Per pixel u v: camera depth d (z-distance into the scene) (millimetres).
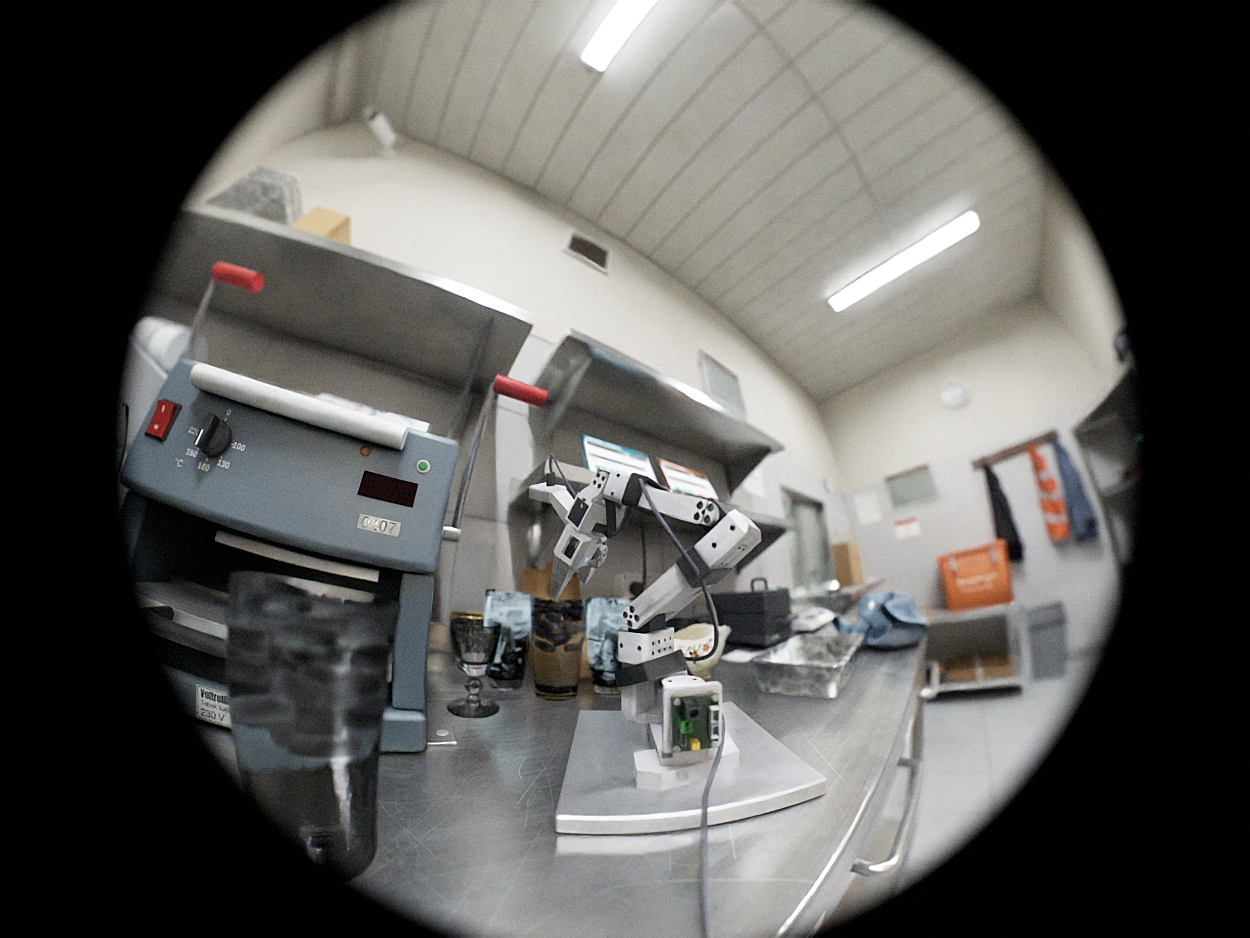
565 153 1043
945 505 1706
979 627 1214
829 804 99
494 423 719
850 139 813
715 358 1630
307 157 474
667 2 420
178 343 160
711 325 1792
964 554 1235
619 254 1437
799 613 796
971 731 638
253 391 132
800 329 2075
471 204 914
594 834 100
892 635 361
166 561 83
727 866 71
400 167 739
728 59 617
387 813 77
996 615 1137
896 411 2223
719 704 165
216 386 110
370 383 544
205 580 122
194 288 220
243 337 348
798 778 123
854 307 1790
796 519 1793
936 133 604
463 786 125
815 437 2429
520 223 1049
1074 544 773
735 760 153
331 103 453
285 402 149
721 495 1197
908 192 947
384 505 199
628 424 963
